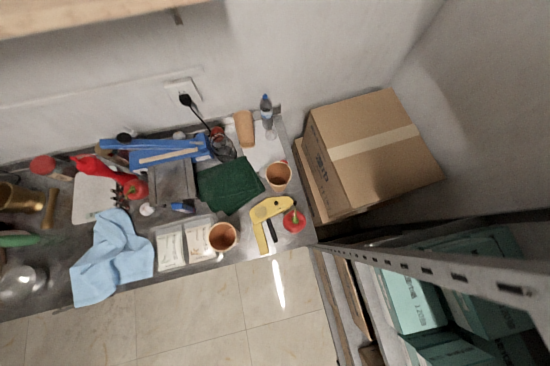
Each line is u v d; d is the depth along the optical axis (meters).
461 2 0.515
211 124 0.797
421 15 0.573
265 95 0.650
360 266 0.541
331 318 1.249
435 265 0.252
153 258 0.655
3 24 0.248
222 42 0.512
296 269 1.446
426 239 0.558
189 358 1.302
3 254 0.684
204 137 0.710
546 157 0.428
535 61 0.411
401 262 0.324
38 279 0.625
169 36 0.469
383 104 0.689
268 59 0.592
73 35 0.423
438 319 0.441
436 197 0.732
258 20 0.482
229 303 1.390
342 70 0.707
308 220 0.707
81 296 0.646
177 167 0.704
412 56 0.693
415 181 0.607
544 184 0.441
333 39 0.580
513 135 0.474
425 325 0.439
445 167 0.668
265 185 0.748
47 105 0.564
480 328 0.383
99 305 1.402
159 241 0.680
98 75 0.517
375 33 0.594
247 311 1.374
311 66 0.656
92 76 0.516
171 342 1.330
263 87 0.694
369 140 0.649
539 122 0.426
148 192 0.713
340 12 0.510
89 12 0.257
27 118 0.589
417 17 0.576
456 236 0.501
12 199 0.645
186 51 0.512
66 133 0.681
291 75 0.673
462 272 0.216
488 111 0.512
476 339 0.429
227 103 0.728
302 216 0.649
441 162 0.678
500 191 0.527
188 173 0.697
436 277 0.255
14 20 0.247
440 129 0.654
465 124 0.574
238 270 1.451
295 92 0.758
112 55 0.479
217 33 0.488
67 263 0.681
